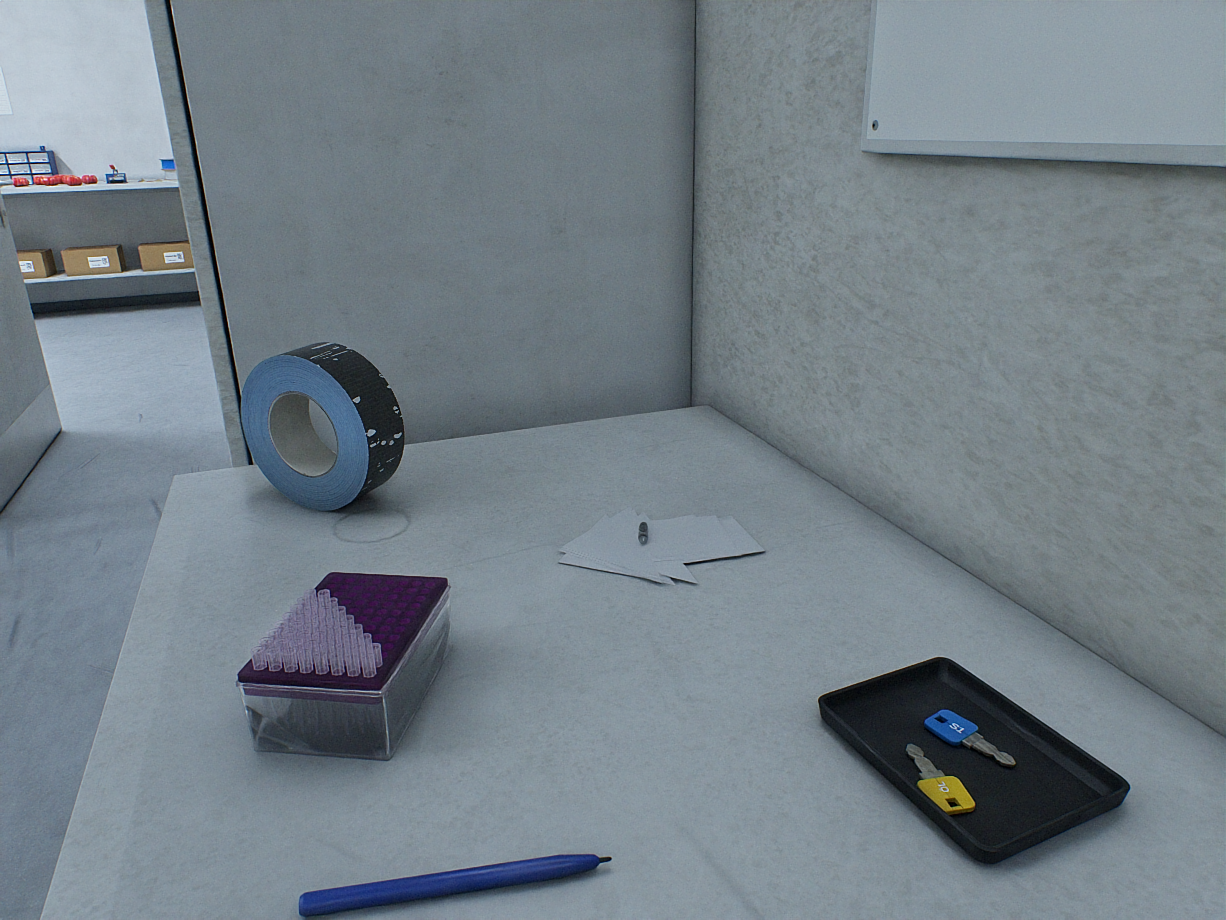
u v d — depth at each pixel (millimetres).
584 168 980
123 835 436
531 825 437
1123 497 531
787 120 823
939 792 444
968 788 451
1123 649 546
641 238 1030
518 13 904
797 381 871
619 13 938
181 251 6264
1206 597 489
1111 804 431
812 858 414
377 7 860
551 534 745
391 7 864
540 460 909
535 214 979
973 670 551
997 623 602
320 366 742
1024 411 596
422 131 911
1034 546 604
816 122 779
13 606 2439
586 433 985
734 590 651
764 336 921
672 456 913
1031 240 570
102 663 2169
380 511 797
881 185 706
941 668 541
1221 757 473
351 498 778
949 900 390
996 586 645
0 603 2456
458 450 942
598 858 408
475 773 473
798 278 843
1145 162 470
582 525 761
